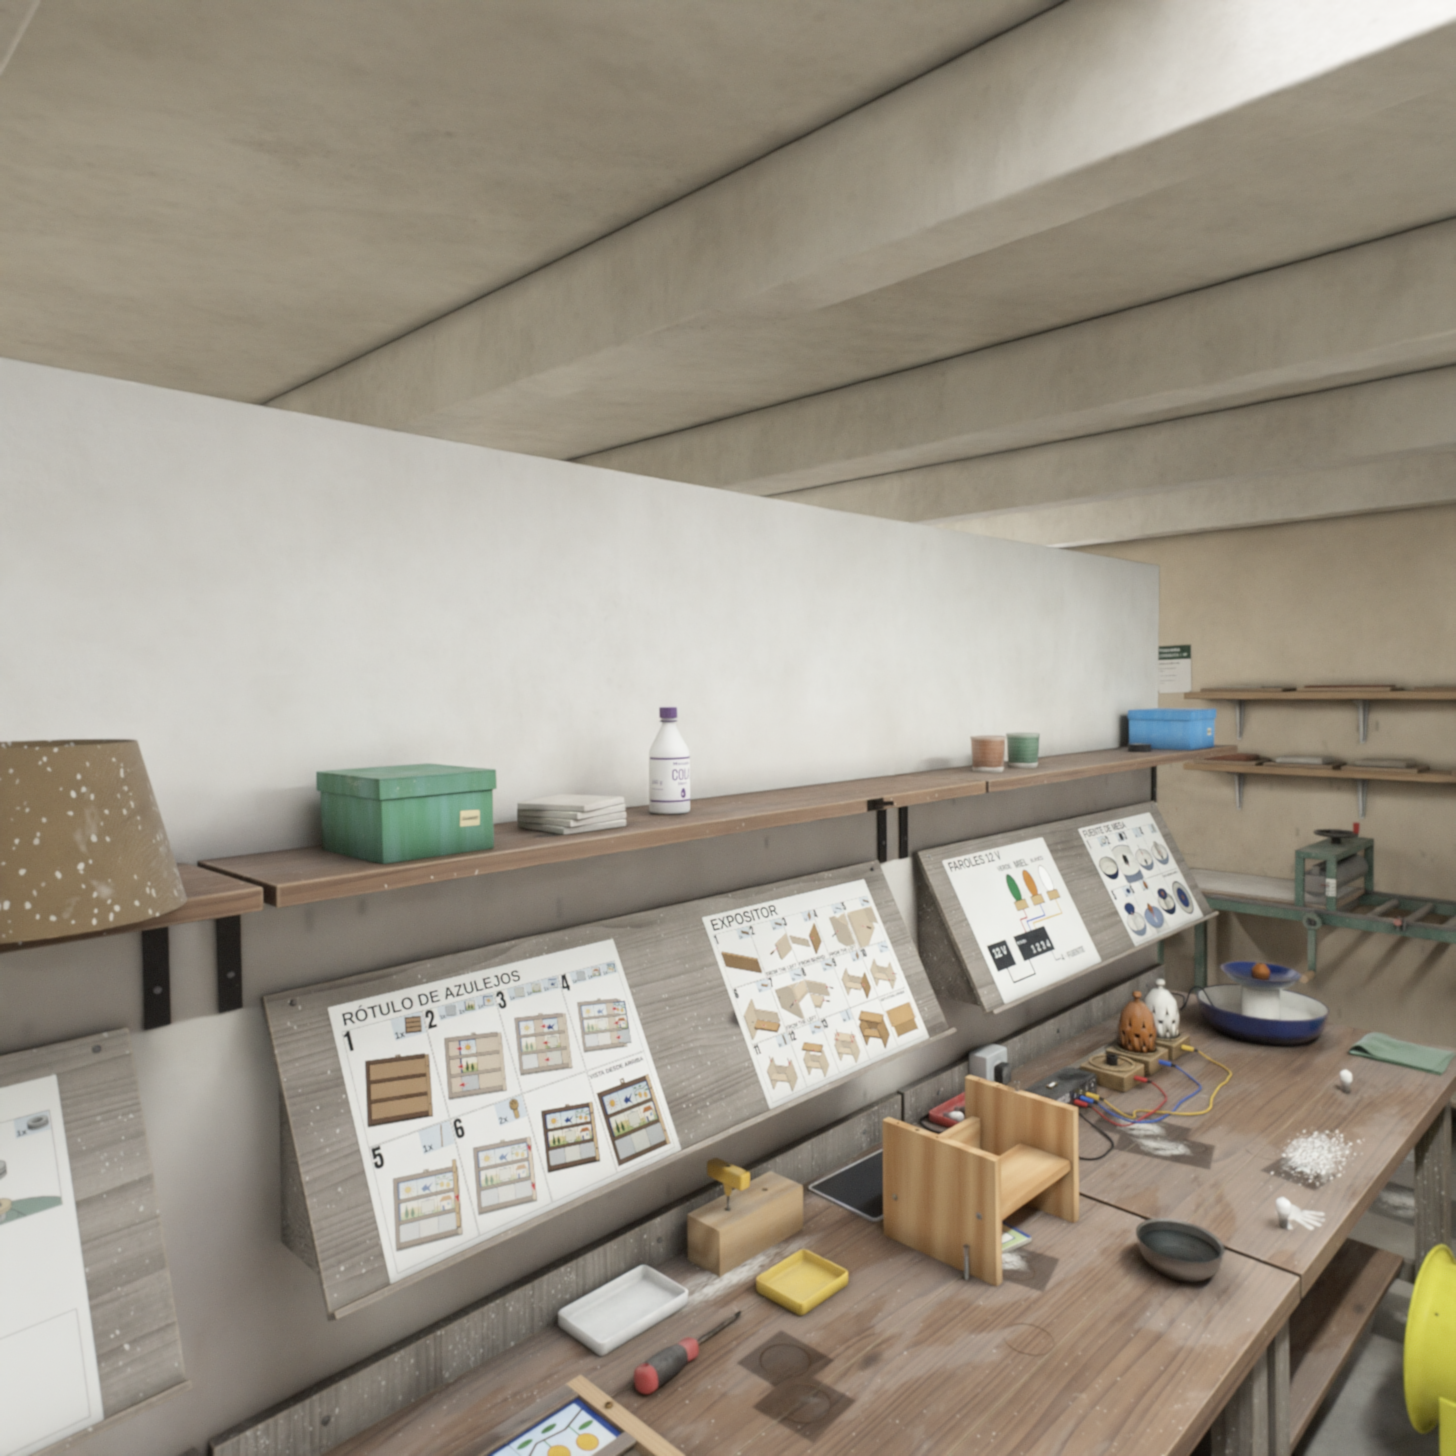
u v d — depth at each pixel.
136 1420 1.097
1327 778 4.213
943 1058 2.180
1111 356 2.381
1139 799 2.855
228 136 1.592
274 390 2.924
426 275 2.115
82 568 1.039
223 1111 1.147
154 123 1.558
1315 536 4.210
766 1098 1.538
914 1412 1.264
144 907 0.838
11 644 1.000
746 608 1.721
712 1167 1.611
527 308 2.110
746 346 2.571
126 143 1.615
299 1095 1.135
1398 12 1.056
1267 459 3.173
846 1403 1.280
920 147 1.444
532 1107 1.297
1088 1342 1.394
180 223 1.885
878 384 2.837
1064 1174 1.699
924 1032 1.830
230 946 1.141
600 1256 1.503
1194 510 4.388
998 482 3.807
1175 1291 1.507
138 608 1.075
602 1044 1.402
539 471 1.421
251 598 1.154
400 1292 1.304
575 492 1.465
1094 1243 1.631
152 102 1.504
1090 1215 1.715
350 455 1.231
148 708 1.083
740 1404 1.280
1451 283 1.939
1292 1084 2.259
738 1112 1.495
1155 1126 2.046
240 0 1.285
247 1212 1.169
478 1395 1.304
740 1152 1.741
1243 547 4.399
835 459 2.951
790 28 1.339
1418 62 1.088
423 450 1.297
